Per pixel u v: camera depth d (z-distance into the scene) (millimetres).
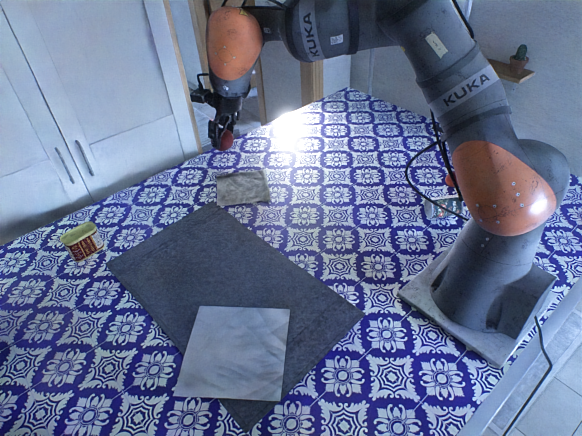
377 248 1256
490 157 773
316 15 836
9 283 1216
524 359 970
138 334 1065
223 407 914
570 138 1938
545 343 999
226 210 1423
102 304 1143
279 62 2999
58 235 1365
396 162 1594
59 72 1299
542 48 1859
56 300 1161
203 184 1543
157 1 1377
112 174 1579
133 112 1514
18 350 1046
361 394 922
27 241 1350
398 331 1038
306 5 844
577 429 1703
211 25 890
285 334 1039
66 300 1159
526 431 1706
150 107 1546
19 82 1239
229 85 991
